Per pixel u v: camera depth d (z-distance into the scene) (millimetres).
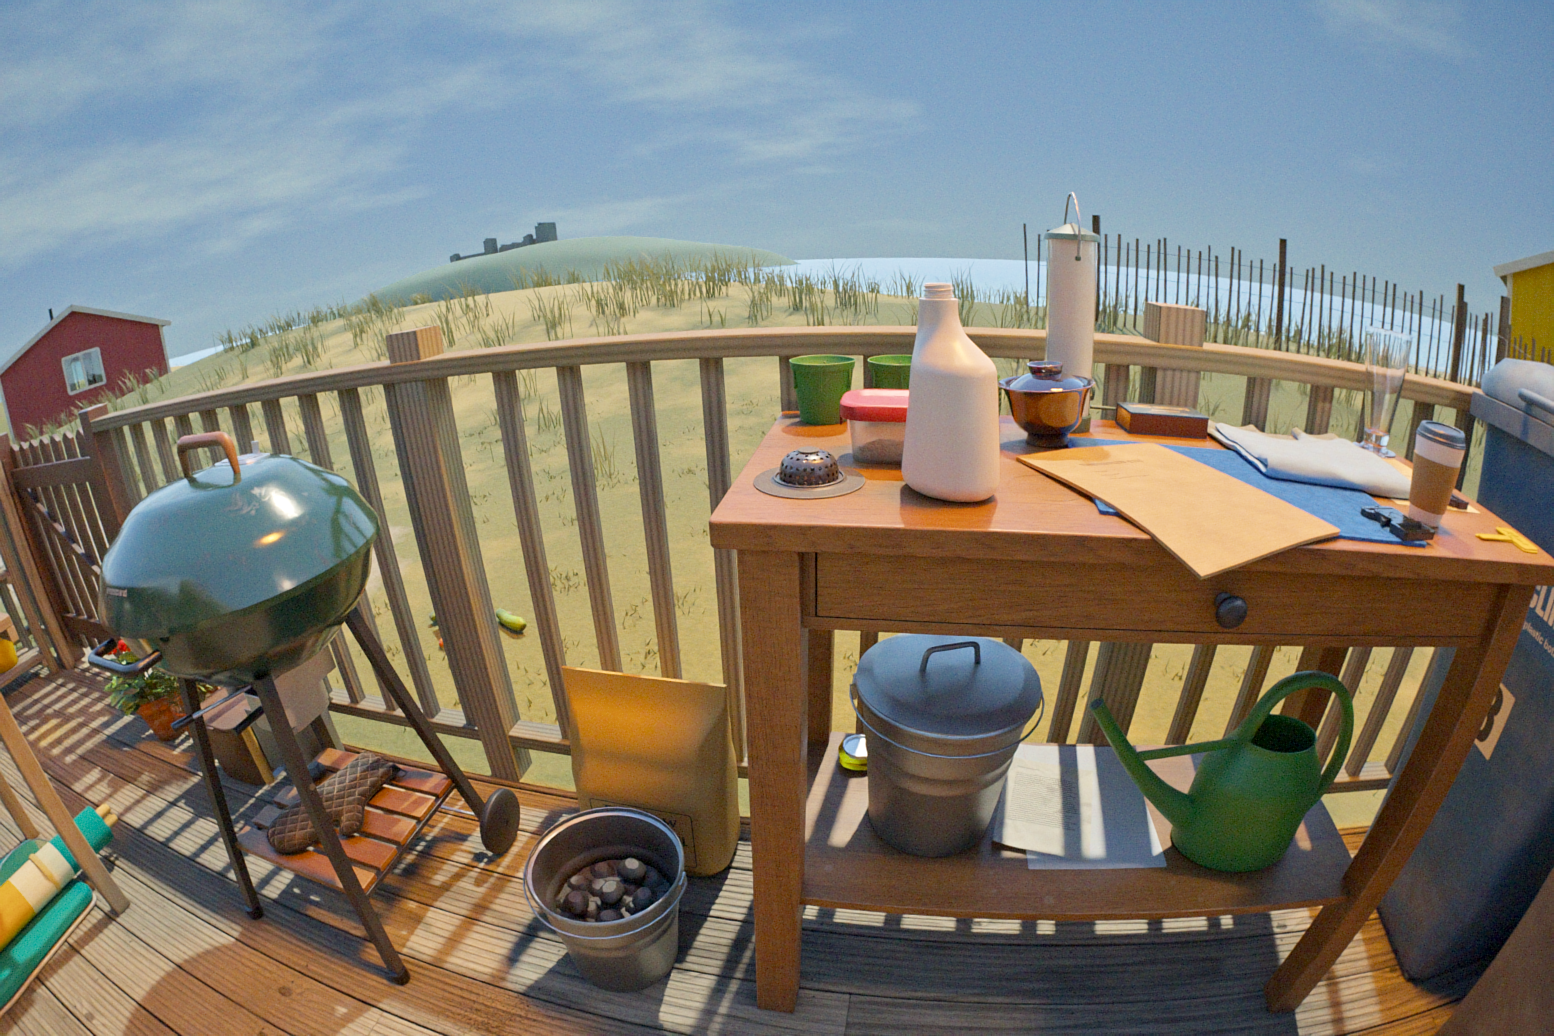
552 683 1418
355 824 1123
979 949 1030
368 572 1019
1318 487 578
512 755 1526
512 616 2227
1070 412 717
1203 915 707
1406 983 644
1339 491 563
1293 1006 717
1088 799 938
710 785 1160
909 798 853
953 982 977
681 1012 989
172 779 1552
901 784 850
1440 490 445
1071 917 761
